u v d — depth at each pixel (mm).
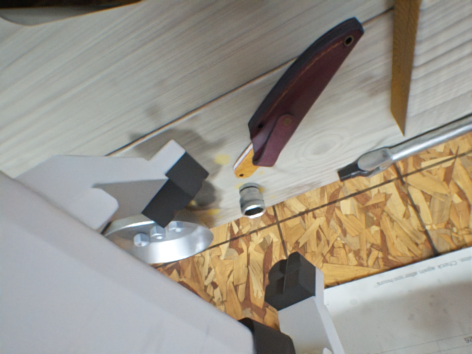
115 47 165
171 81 194
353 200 409
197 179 77
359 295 369
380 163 339
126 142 236
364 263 381
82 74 175
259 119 235
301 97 221
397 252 371
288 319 97
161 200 74
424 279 348
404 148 336
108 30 156
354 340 358
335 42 186
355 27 180
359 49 207
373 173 360
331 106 256
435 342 328
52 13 102
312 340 89
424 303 342
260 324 56
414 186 385
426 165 386
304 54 196
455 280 336
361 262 383
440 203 368
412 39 172
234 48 183
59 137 215
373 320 357
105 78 181
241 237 457
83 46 161
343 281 385
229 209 404
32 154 224
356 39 187
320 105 252
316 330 88
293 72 202
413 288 350
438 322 332
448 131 322
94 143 229
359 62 218
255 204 332
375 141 330
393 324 348
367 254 383
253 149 261
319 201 427
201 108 225
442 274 342
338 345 87
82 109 198
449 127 322
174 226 353
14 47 153
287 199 421
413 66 187
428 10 150
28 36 150
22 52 156
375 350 347
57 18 107
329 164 354
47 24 147
